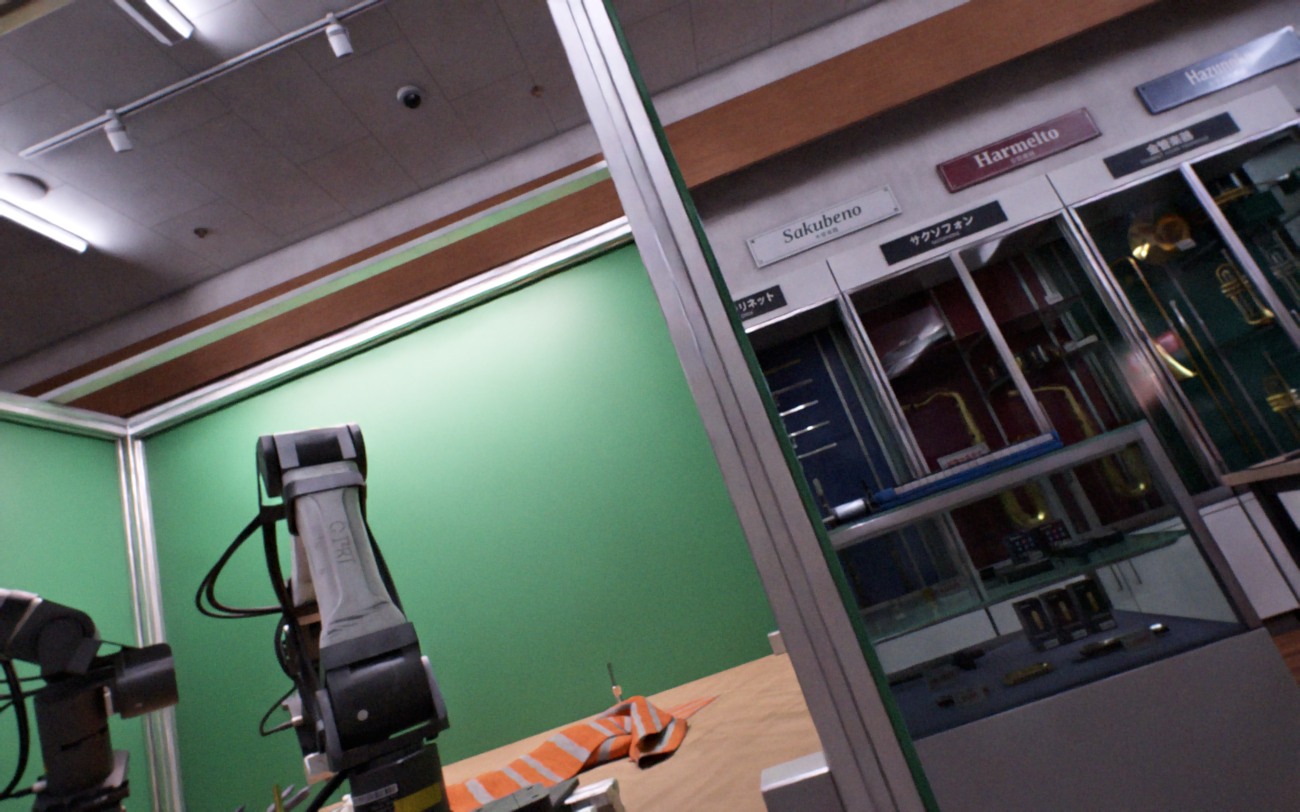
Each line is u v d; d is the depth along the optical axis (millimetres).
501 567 1336
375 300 3990
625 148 483
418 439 1434
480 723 1272
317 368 1521
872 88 3781
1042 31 3693
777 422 408
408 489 1411
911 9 3868
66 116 2946
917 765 352
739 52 3921
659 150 467
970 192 3914
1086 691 1210
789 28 3874
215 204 3687
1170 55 3913
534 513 1350
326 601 544
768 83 3901
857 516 1585
